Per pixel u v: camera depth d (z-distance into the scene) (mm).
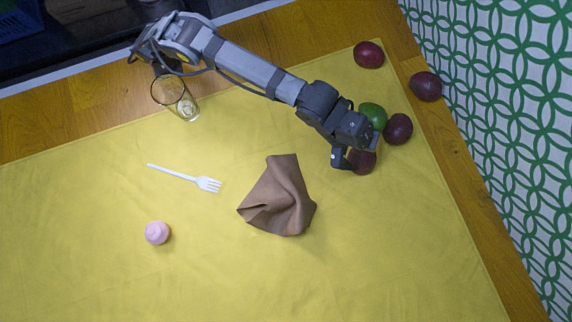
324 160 945
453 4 789
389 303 860
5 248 926
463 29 785
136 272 899
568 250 700
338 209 915
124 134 983
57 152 979
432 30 910
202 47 654
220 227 916
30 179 965
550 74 598
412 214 905
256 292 877
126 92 1012
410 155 939
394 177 927
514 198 814
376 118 884
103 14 1679
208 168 952
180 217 926
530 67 635
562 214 682
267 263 892
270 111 981
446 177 923
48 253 918
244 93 996
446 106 966
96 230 927
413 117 962
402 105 970
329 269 883
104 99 1010
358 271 879
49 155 978
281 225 910
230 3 1883
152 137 978
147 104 1001
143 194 943
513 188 805
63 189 955
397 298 862
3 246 927
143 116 994
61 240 925
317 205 919
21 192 958
